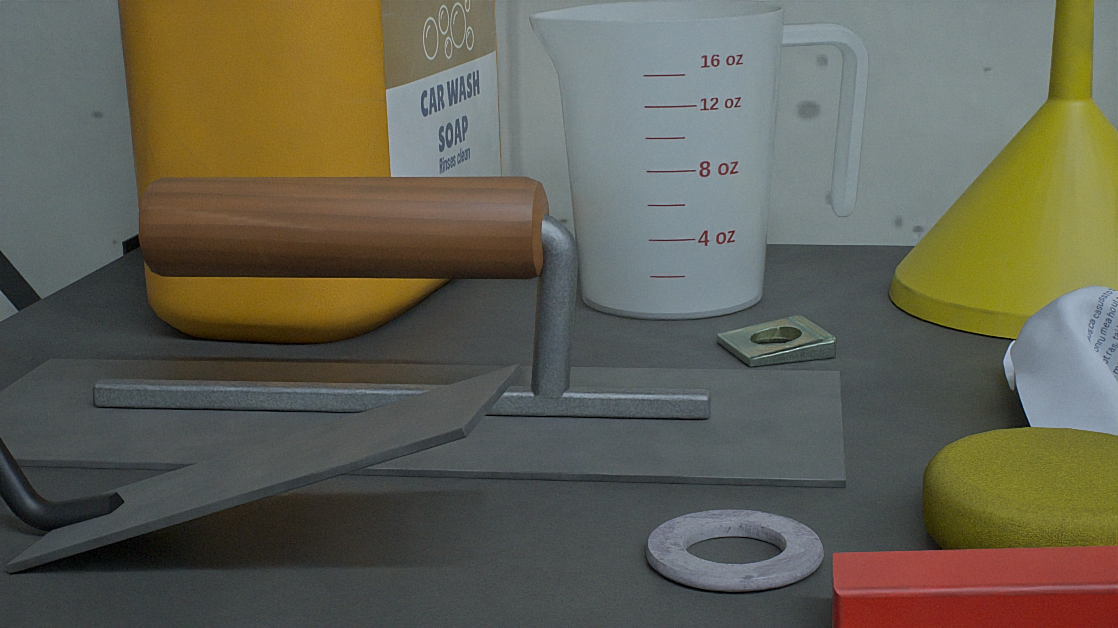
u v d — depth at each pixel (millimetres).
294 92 570
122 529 401
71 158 800
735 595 387
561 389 504
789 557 397
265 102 572
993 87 710
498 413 510
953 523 395
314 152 576
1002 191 607
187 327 612
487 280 689
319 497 456
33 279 821
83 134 795
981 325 588
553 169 756
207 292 599
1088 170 595
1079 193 592
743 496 447
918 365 556
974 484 396
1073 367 468
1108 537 376
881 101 721
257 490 388
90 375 566
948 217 628
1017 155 610
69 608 392
